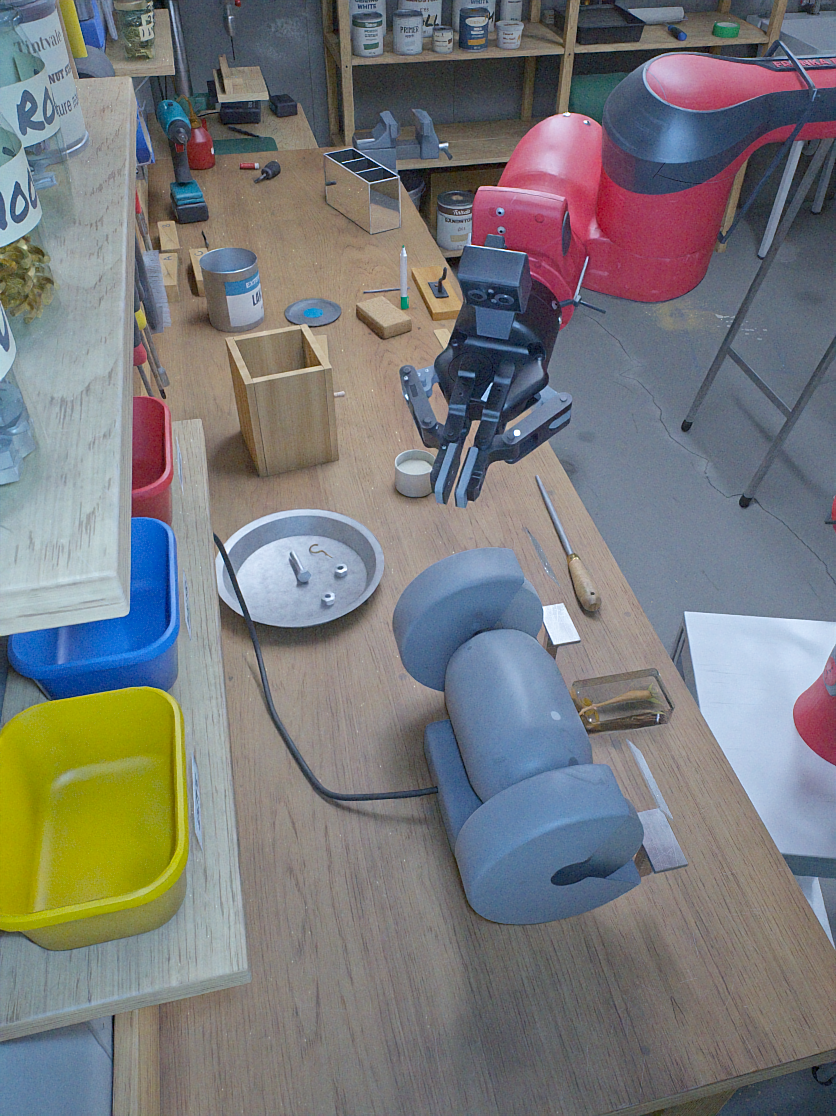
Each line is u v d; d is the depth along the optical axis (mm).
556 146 675
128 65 1783
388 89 3688
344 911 872
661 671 1098
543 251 613
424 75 3683
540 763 793
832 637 1286
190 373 1591
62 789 510
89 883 469
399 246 1988
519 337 615
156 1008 793
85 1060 628
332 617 1117
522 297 565
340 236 2024
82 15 963
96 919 422
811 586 2483
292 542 1263
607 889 811
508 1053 780
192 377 1582
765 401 3166
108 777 517
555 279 634
